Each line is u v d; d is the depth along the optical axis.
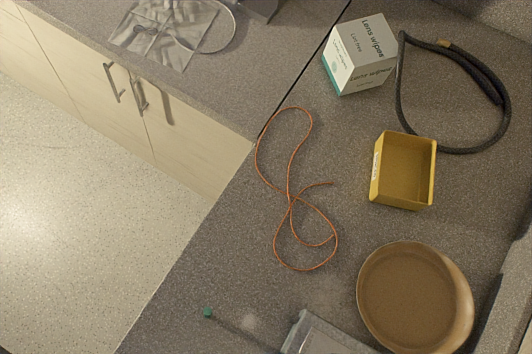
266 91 0.890
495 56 0.921
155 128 1.277
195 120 1.057
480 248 0.788
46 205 1.771
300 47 0.926
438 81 0.901
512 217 0.807
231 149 1.079
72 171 1.820
